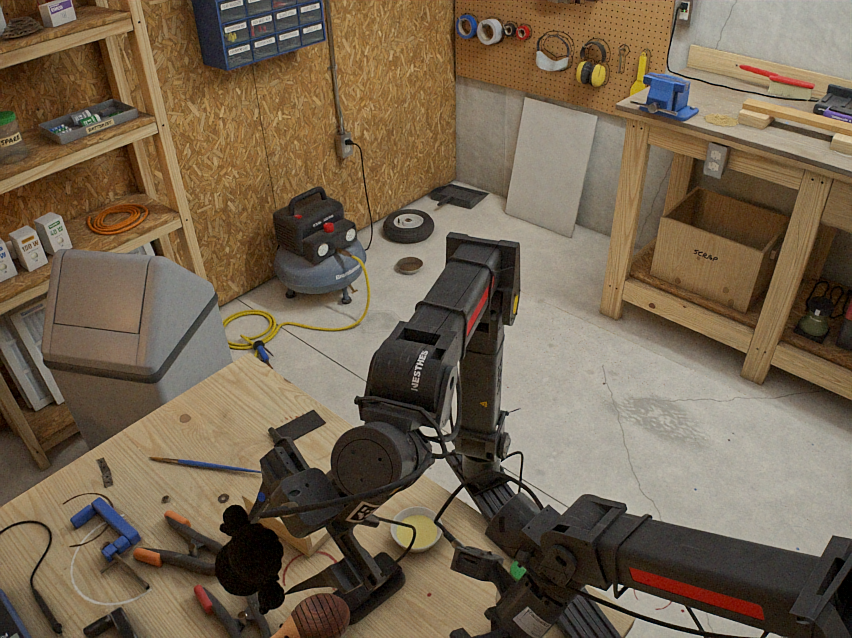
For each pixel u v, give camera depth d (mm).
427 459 546
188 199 2546
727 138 2013
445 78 3378
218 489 1108
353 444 542
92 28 1740
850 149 1875
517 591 683
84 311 1630
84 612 925
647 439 2218
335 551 1009
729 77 2461
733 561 497
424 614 922
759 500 1993
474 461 1035
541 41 2960
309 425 1216
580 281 2967
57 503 1085
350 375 2523
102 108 2056
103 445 1191
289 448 657
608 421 2292
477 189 3703
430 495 1089
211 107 2456
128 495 1099
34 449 2115
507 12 3003
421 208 3545
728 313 2398
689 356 2544
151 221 2163
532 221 3376
